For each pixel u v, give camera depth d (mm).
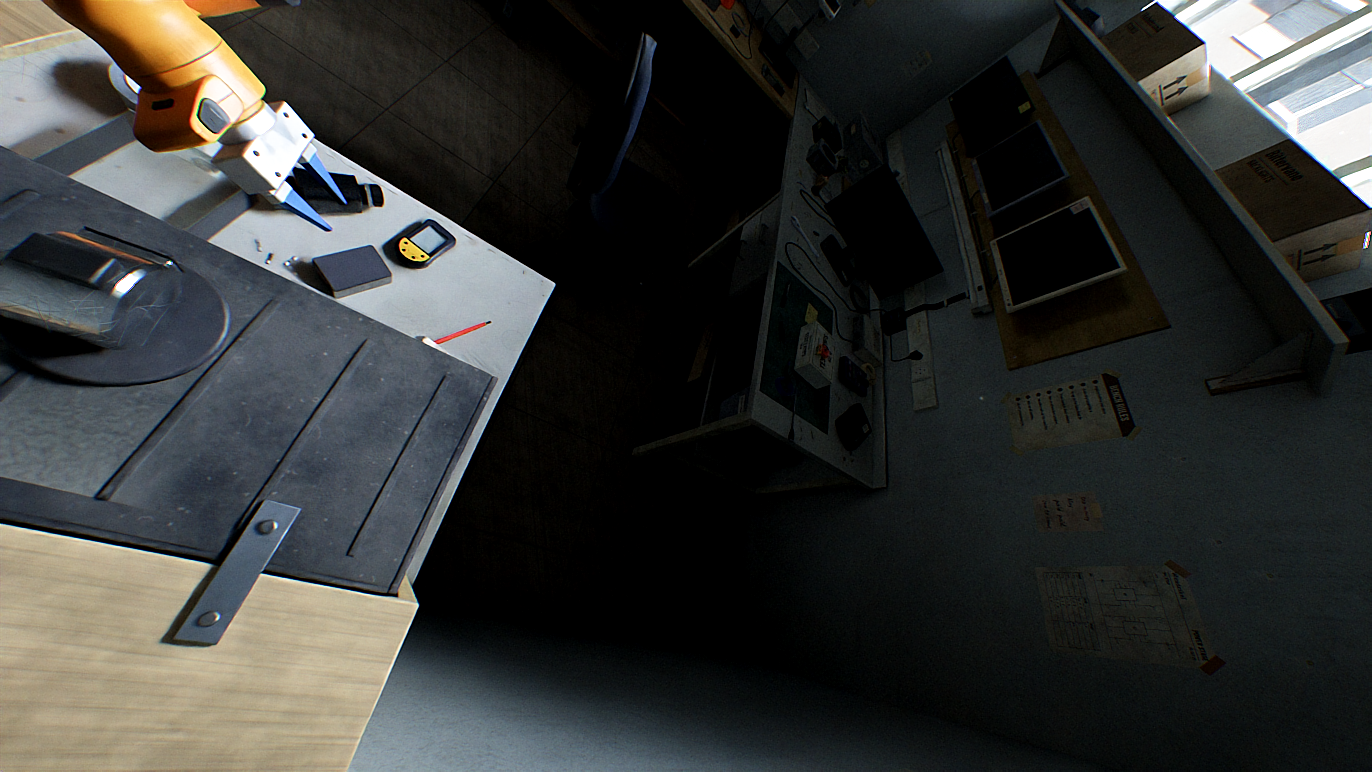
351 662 192
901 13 1955
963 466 1303
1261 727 651
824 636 1409
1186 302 1006
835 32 2087
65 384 155
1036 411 1196
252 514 183
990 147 1781
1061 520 1028
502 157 1707
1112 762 769
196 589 165
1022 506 1118
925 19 1955
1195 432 892
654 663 1104
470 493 1306
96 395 160
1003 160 1531
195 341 182
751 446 1963
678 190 2442
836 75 2271
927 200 1989
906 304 1768
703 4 1713
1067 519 1018
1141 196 1202
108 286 142
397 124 1442
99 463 156
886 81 2243
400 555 218
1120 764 760
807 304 1533
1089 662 866
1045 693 900
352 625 197
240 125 372
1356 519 666
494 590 1272
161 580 159
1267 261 765
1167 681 762
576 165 1333
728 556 1943
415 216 731
